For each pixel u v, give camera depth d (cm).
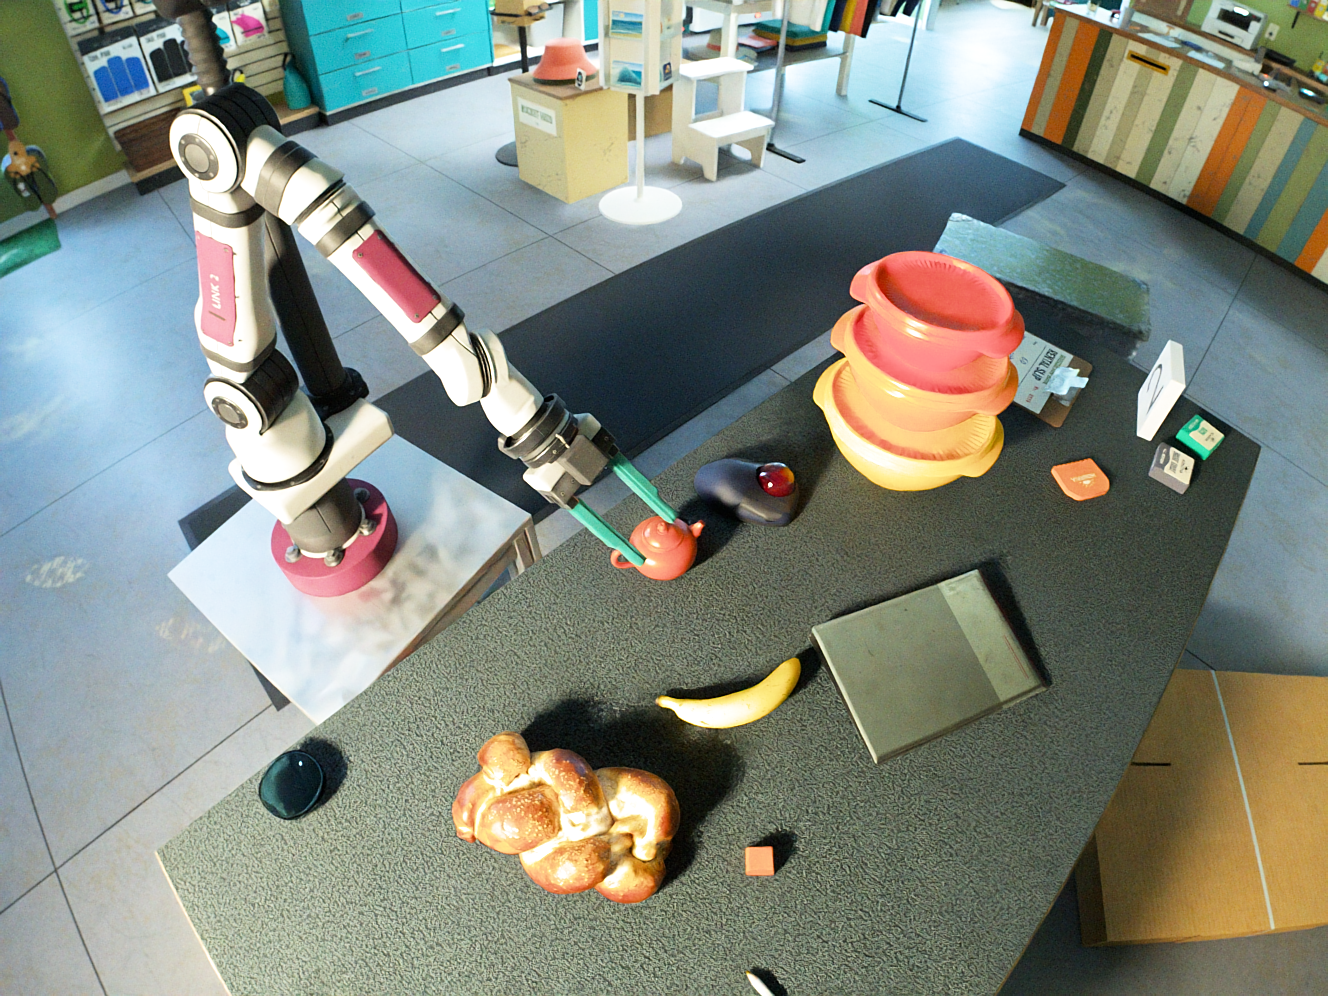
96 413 192.9
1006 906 61.9
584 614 79.1
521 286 254.6
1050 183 378.5
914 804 68.4
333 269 255.6
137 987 97.4
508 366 57.8
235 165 41.3
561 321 241.3
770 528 89.8
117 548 161.1
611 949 56.5
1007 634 80.9
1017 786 70.3
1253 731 151.0
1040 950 126.0
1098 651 82.3
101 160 290.5
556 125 273.5
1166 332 285.1
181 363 212.6
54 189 258.5
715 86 427.5
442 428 202.8
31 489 169.1
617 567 83.7
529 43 436.9
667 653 77.1
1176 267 331.5
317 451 71.2
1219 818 136.0
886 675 76.0
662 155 343.0
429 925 55.4
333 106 346.9
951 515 94.3
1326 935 126.7
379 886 56.8
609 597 80.9
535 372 222.6
